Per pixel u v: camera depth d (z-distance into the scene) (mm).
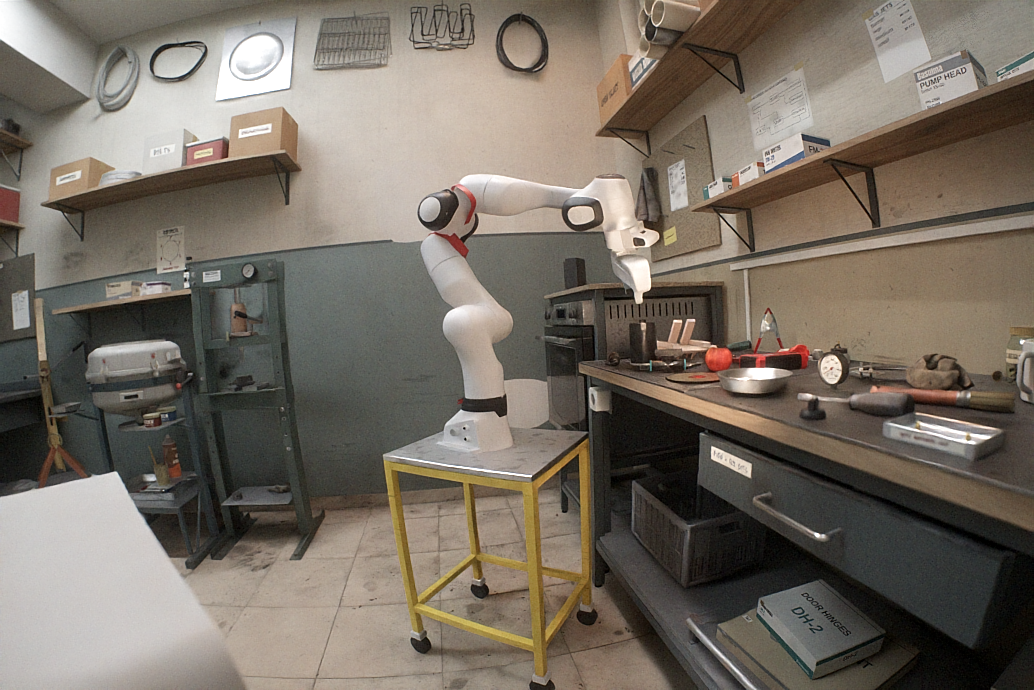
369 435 2423
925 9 595
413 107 2329
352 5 2196
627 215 993
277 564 1742
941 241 731
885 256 902
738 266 1530
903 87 732
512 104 2429
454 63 2347
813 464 525
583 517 1296
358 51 2224
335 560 1817
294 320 2305
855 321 1030
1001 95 414
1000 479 248
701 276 1820
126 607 192
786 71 1108
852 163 871
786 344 1332
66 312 1828
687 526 1119
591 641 1245
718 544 1143
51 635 146
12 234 1845
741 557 1167
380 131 2308
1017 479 237
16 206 1787
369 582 1645
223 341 1875
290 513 2328
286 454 1954
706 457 782
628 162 2392
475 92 2385
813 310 1194
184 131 1855
